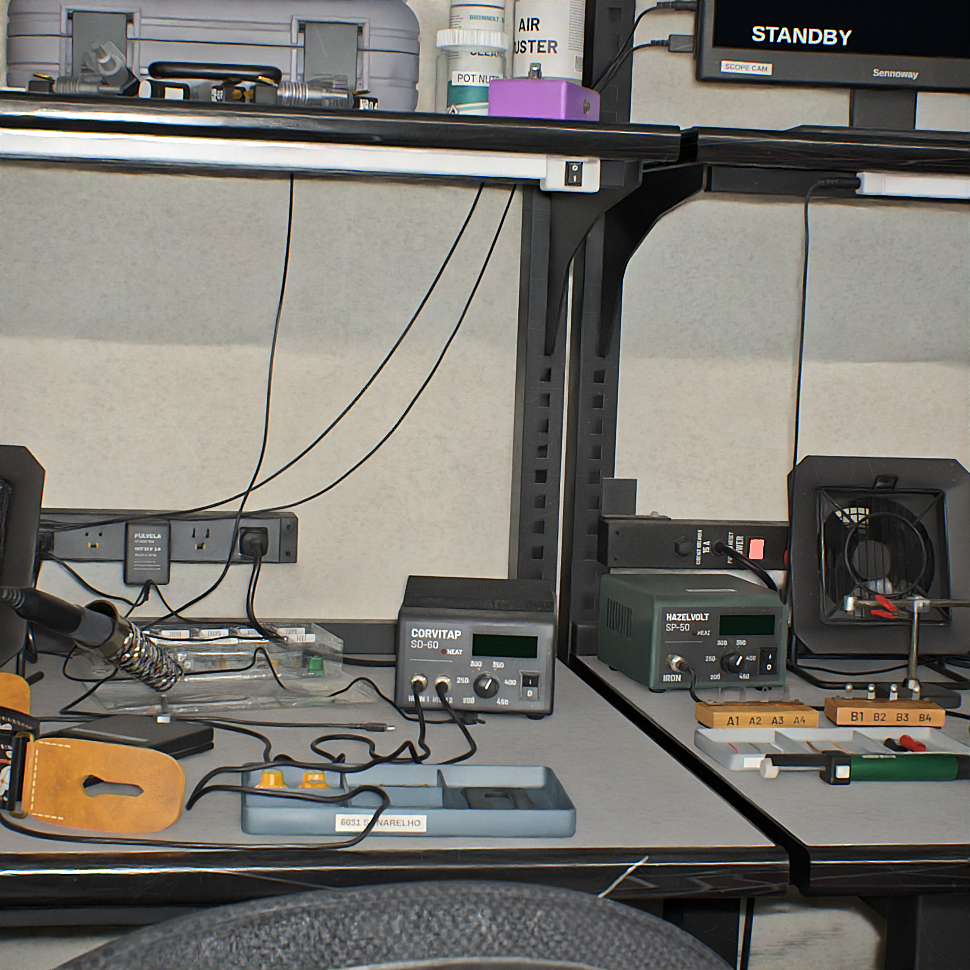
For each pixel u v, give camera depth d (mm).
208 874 1402
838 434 2392
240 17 1893
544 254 2174
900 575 2173
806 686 2080
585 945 857
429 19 2267
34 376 2233
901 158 1816
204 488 2276
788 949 2443
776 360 2371
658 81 2317
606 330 2164
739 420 2371
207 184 2244
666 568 2181
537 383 2186
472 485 2326
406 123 1740
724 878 1465
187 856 1408
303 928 811
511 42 2285
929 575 2155
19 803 1523
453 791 1594
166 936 797
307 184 2262
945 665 2225
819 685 2068
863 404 2394
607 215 2169
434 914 833
